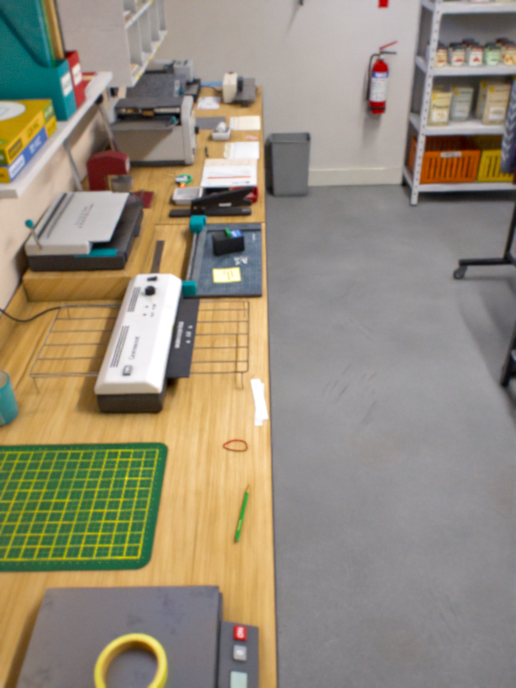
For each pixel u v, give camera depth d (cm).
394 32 408.8
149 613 94.1
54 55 147.1
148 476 122.0
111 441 130.4
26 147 121.4
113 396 134.1
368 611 190.8
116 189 219.5
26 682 86.2
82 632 91.9
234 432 131.7
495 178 425.2
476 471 235.4
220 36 410.0
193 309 161.6
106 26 184.0
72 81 148.6
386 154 455.2
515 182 277.0
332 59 418.2
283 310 329.2
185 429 132.8
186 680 85.9
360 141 449.7
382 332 310.7
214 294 174.7
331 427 256.6
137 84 273.9
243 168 255.6
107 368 135.6
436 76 424.5
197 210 219.5
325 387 277.3
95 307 164.4
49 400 141.5
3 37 134.0
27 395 143.1
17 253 177.9
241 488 119.3
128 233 183.1
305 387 277.6
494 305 328.2
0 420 129.9
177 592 96.8
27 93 140.6
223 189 234.4
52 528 112.4
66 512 115.3
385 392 273.6
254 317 167.2
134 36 206.1
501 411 261.9
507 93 397.2
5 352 157.0
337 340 306.1
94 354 155.4
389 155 455.7
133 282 166.0
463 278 351.6
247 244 198.9
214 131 291.3
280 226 412.0
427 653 179.9
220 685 85.9
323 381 280.7
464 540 210.7
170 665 87.6
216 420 134.8
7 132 118.5
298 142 428.1
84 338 161.1
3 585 103.6
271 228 409.8
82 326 165.7
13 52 135.7
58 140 135.1
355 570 202.4
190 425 133.8
